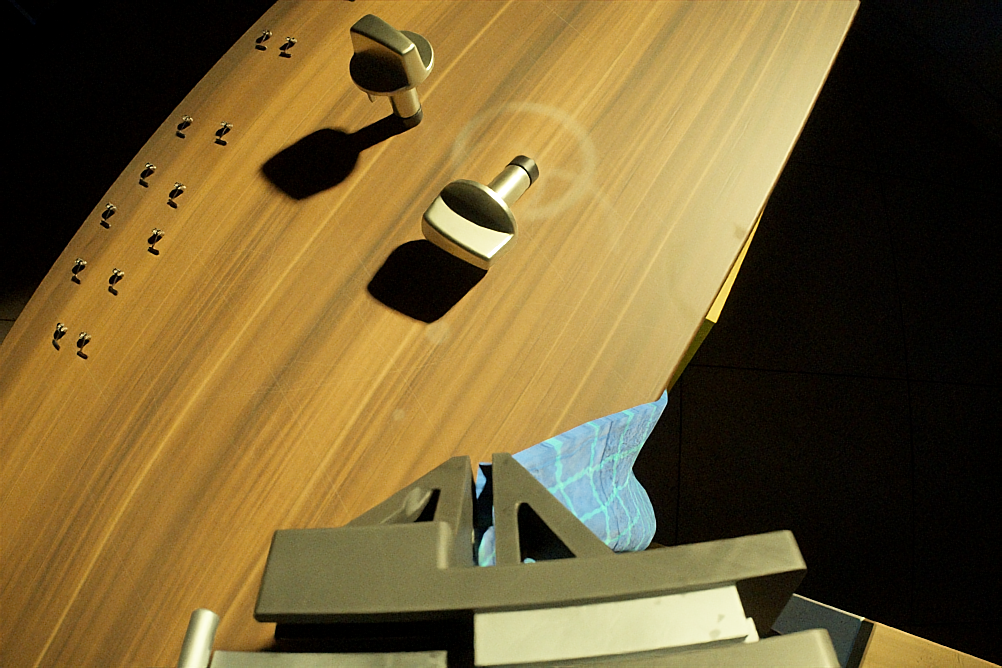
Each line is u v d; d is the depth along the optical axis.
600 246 0.272
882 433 1.214
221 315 0.279
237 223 0.292
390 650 0.091
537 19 0.313
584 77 0.299
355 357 0.268
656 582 0.080
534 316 0.266
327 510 0.250
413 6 0.324
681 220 0.273
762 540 0.083
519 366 0.260
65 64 1.763
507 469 0.133
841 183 1.385
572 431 0.184
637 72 0.298
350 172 0.294
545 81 0.300
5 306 1.502
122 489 0.260
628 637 0.076
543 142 0.290
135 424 0.268
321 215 0.289
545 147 0.289
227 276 0.285
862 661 0.278
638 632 0.077
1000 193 1.344
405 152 0.295
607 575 0.082
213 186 0.301
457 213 0.248
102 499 0.259
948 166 1.377
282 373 0.268
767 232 1.364
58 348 0.282
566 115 0.293
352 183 0.292
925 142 1.402
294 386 0.266
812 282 1.322
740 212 0.272
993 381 1.216
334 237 0.285
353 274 0.279
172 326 0.280
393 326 0.270
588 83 0.298
